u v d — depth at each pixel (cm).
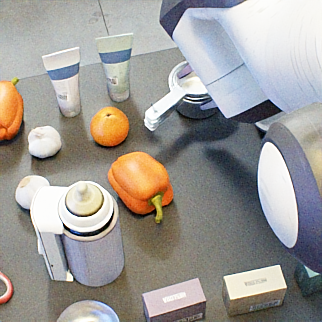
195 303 95.2
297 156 44.3
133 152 108.3
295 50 54.3
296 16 55.0
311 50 52.2
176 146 115.7
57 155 115.1
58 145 113.0
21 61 231.4
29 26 239.6
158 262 104.9
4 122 111.3
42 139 111.7
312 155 43.8
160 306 95.1
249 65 65.3
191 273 103.9
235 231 107.4
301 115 46.3
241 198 110.4
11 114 112.1
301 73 54.3
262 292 95.9
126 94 119.8
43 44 235.2
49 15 242.1
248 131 117.0
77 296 102.2
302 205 44.1
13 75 228.4
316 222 44.0
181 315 96.9
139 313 100.8
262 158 47.9
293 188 44.5
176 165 113.8
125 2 244.8
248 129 117.2
